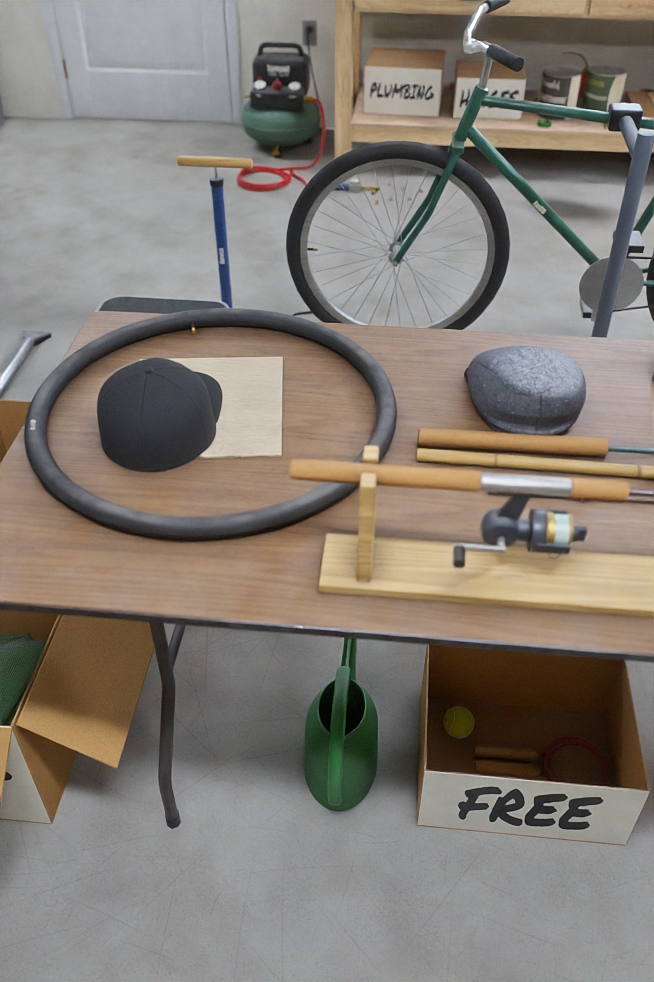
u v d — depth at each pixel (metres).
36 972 1.529
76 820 1.738
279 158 4.270
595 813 1.632
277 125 4.139
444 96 4.206
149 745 1.863
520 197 3.933
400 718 1.913
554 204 3.878
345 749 1.657
